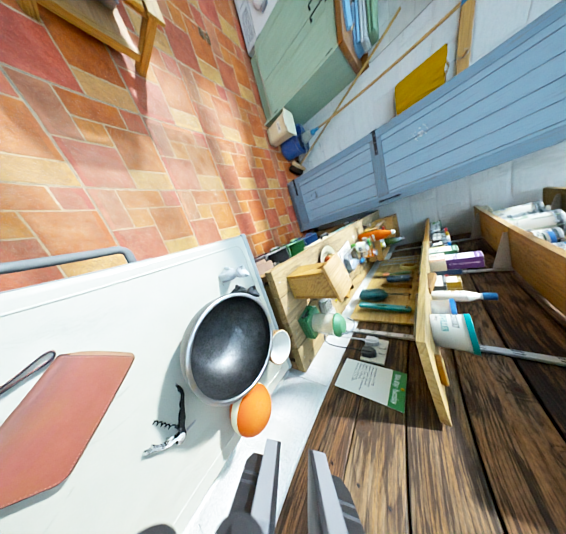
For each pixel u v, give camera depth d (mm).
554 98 1290
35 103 979
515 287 981
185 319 484
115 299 392
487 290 1007
